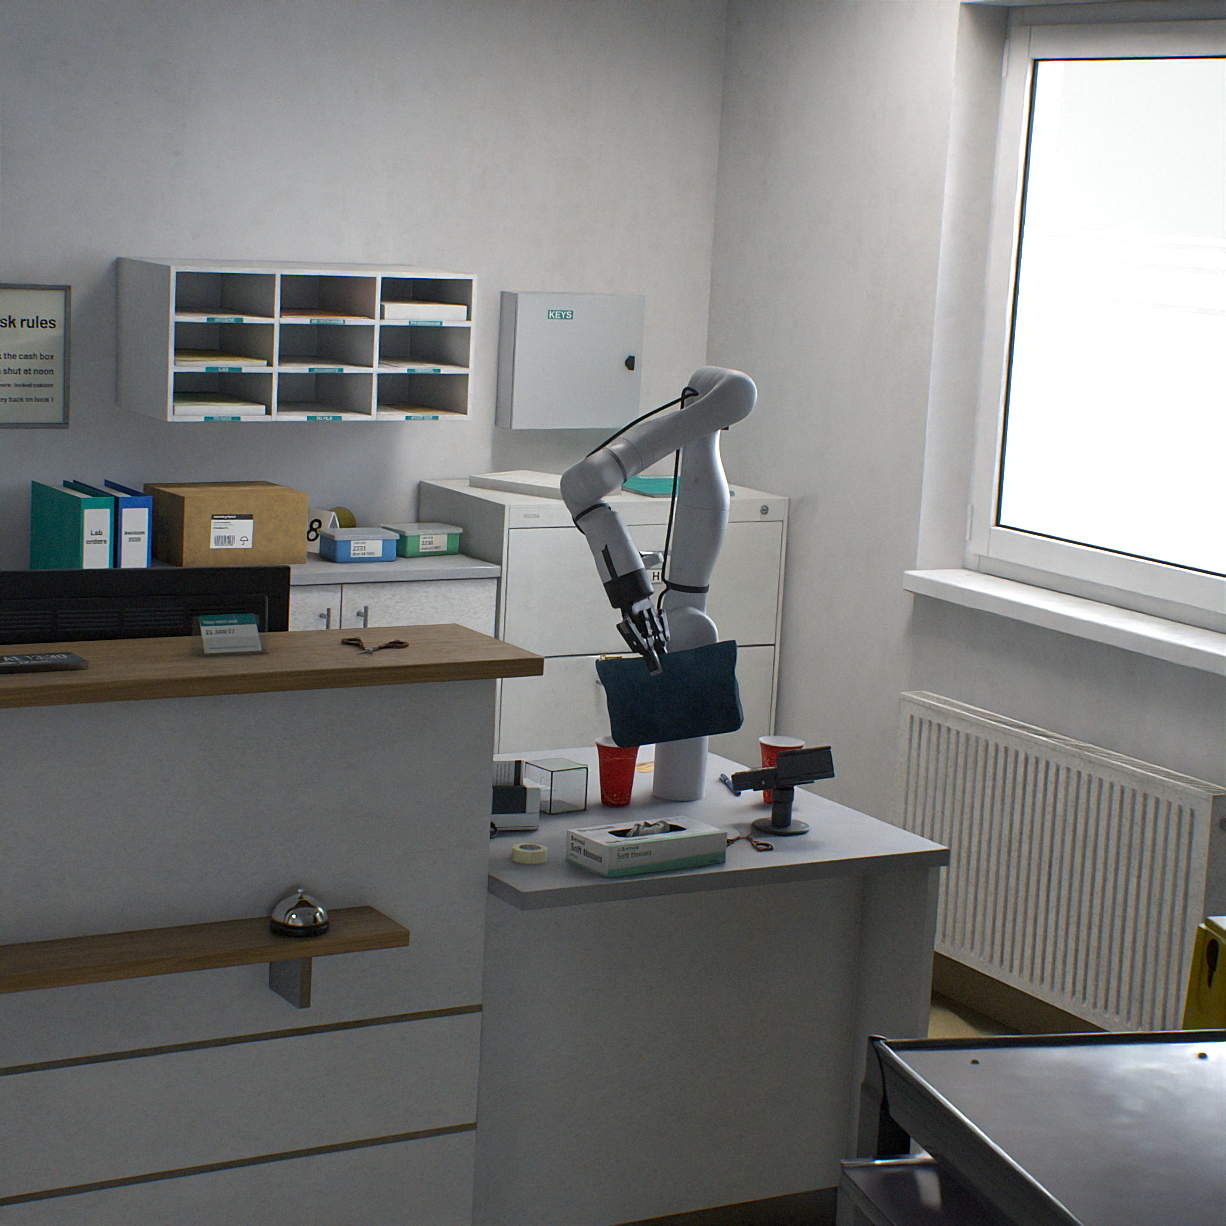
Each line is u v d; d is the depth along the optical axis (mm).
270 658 3908
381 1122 4151
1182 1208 2135
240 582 4169
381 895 4085
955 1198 2367
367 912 4036
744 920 4541
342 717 4002
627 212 6736
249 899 3976
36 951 3774
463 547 6373
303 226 6313
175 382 6208
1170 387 5636
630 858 4197
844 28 6353
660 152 6755
